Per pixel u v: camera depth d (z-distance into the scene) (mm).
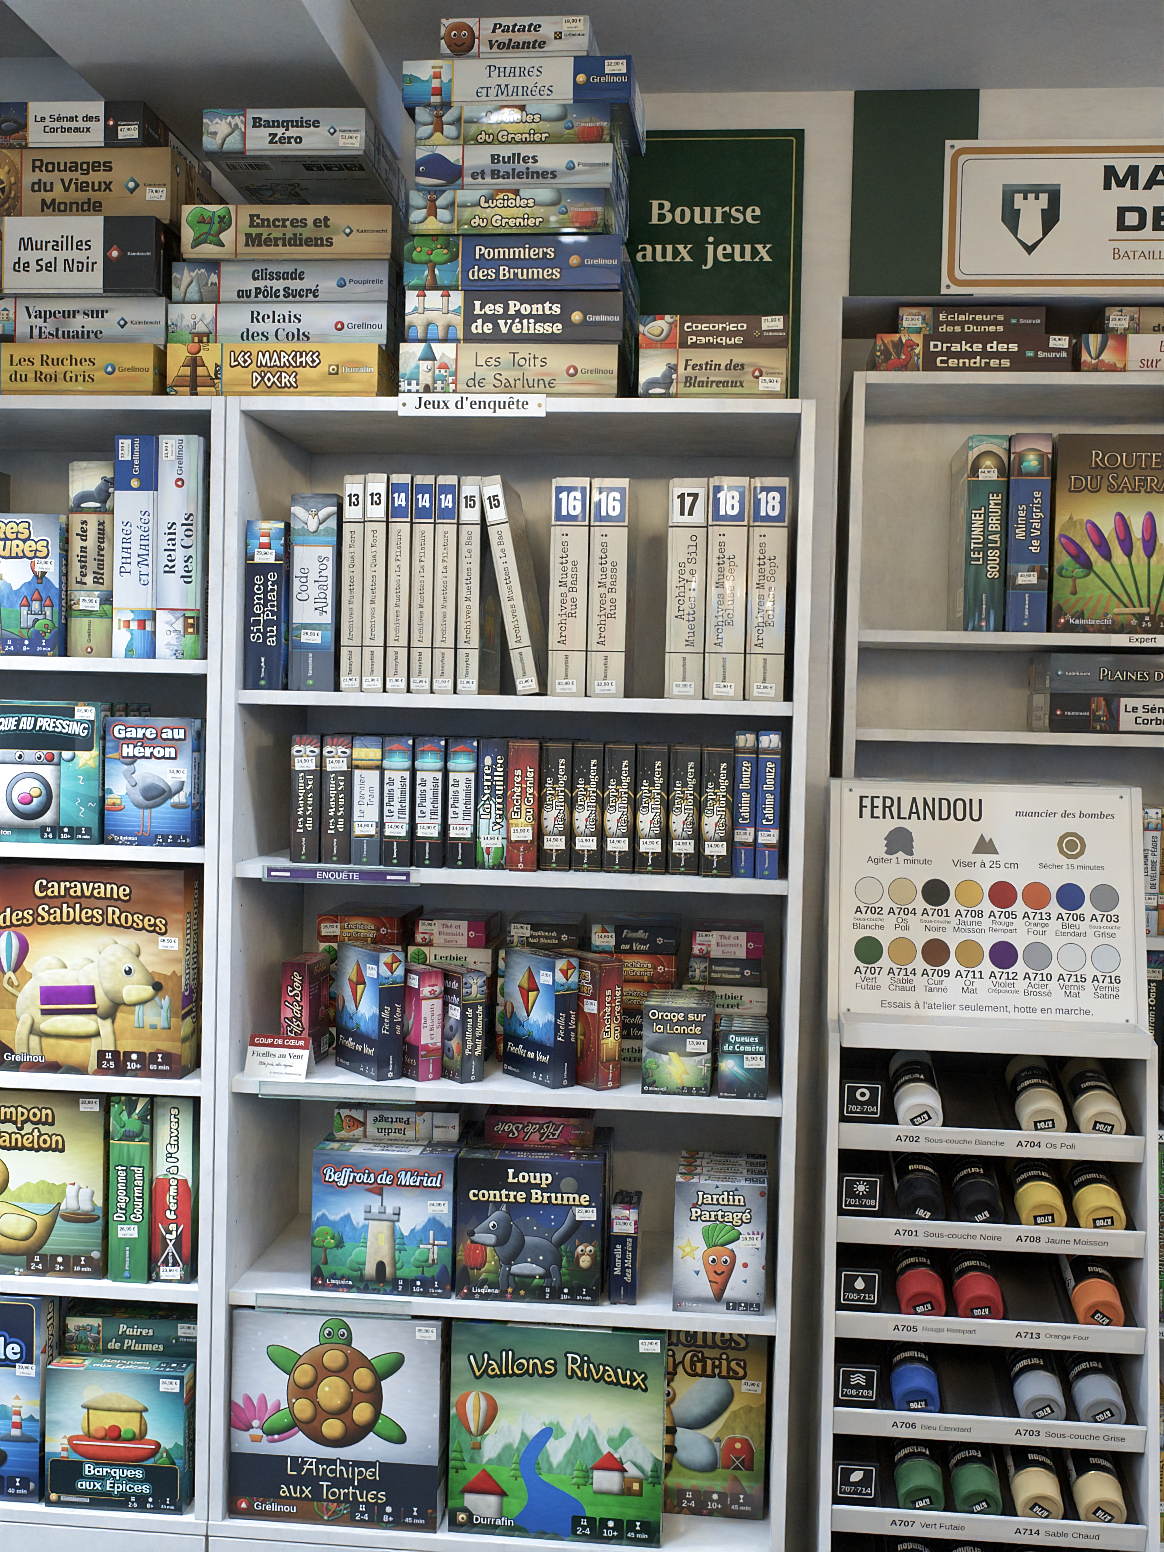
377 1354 2351
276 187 2466
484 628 2392
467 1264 2355
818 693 2667
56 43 2255
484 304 2290
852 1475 2312
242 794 2378
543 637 2487
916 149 2622
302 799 2371
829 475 2654
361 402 2302
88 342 2379
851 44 2450
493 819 2337
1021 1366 2362
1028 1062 2469
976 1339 2329
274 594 2348
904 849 2488
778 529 2279
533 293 2284
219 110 2321
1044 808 2485
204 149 2325
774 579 2281
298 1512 2370
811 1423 2584
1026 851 2472
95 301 2376
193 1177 2403
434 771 2340
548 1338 2332
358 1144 2405
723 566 2283
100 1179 2406
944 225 2620
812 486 2247
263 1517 2376
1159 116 2589
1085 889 2452
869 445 2924
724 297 2606
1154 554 2636
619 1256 2349
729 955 2480
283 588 2351
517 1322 2351
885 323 2817
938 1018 2415
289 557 2377
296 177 2417
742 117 2650
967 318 2662
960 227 2618
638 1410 2320
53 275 2356
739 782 2306
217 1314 2363
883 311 2735
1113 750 2901
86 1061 2398
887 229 2630
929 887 2472
